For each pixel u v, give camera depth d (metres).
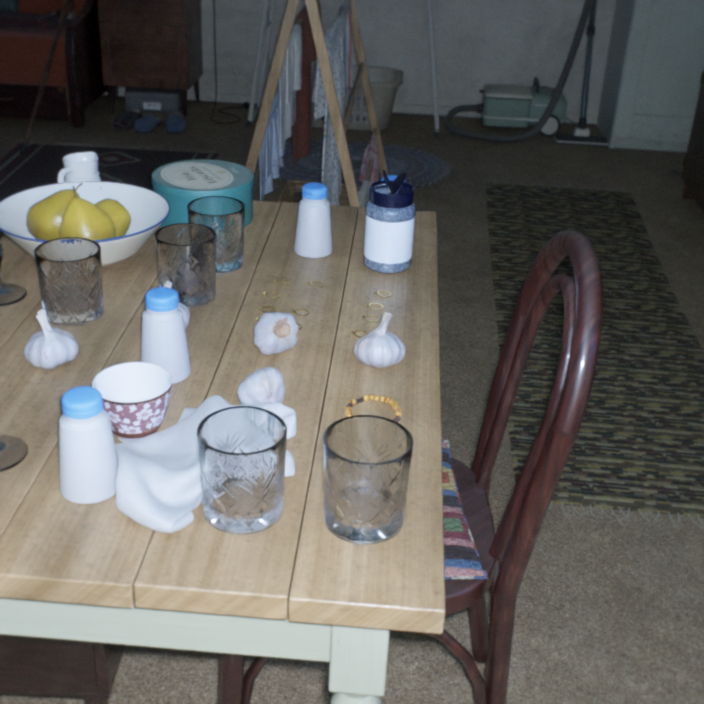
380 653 0.958
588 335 1.164
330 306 1.401
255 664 1.378
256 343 1.250
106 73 4.902
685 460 2.428
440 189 4.182
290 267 1.517
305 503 1.006
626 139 4.825
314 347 1.290
